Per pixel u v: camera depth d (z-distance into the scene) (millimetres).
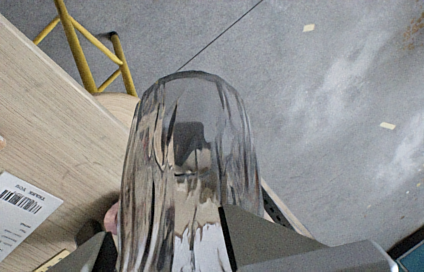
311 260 94
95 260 149
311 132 2217
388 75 2166
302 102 2074
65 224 692
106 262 154
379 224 2991
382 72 2139
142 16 1564
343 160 2440
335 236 2884
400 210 2978
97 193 677
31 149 593
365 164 2532
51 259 723
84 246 157
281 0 1716
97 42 1317
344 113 2218
